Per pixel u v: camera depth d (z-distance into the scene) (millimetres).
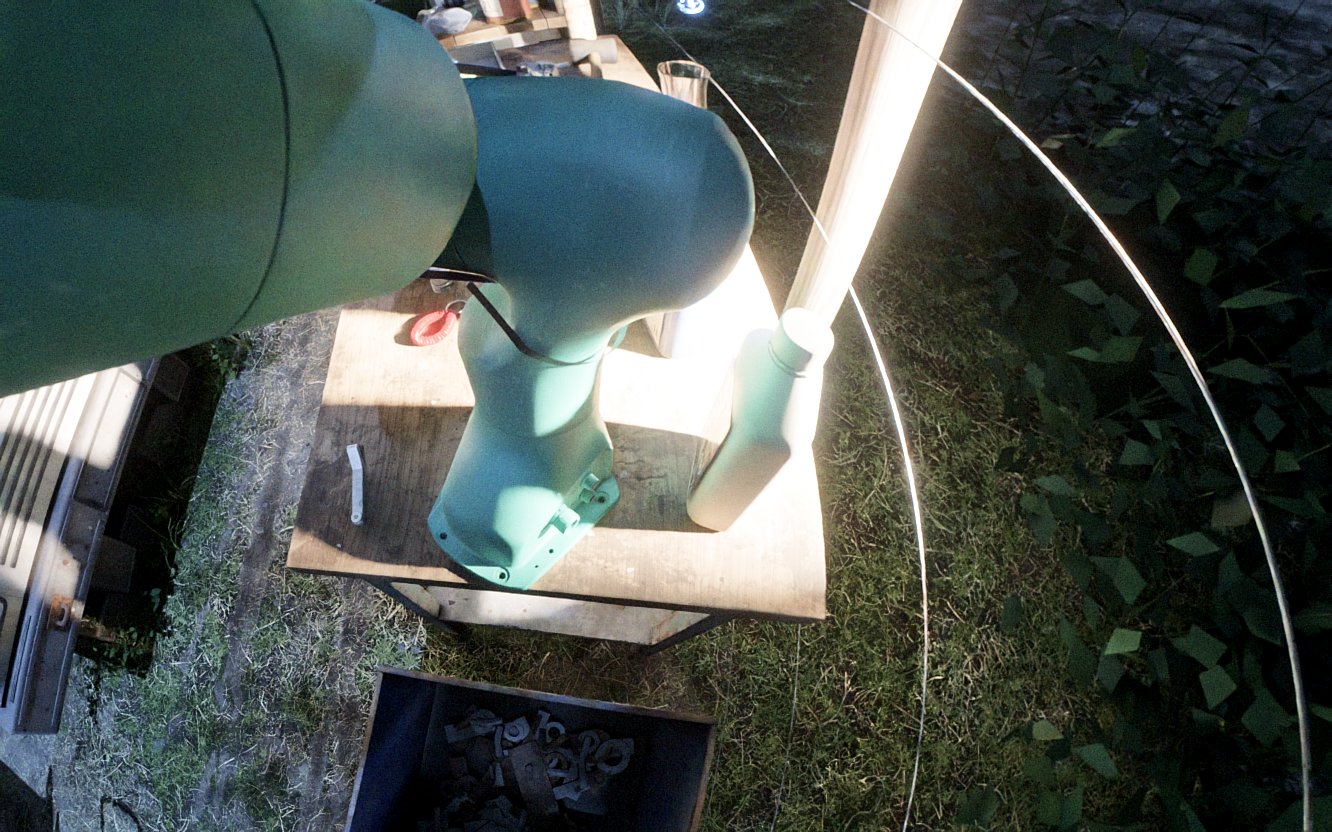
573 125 106
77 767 1994
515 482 369
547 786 867
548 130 113
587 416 307
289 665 1535
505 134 125
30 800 2159
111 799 1827
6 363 72
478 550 447
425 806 1021
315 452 614
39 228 52
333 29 55
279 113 59
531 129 117
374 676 1373
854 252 246
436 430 528
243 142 59
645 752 799
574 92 101
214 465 1969
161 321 86
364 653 1409
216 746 1607
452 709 1052
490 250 172
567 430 313
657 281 131
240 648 1656
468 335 279
